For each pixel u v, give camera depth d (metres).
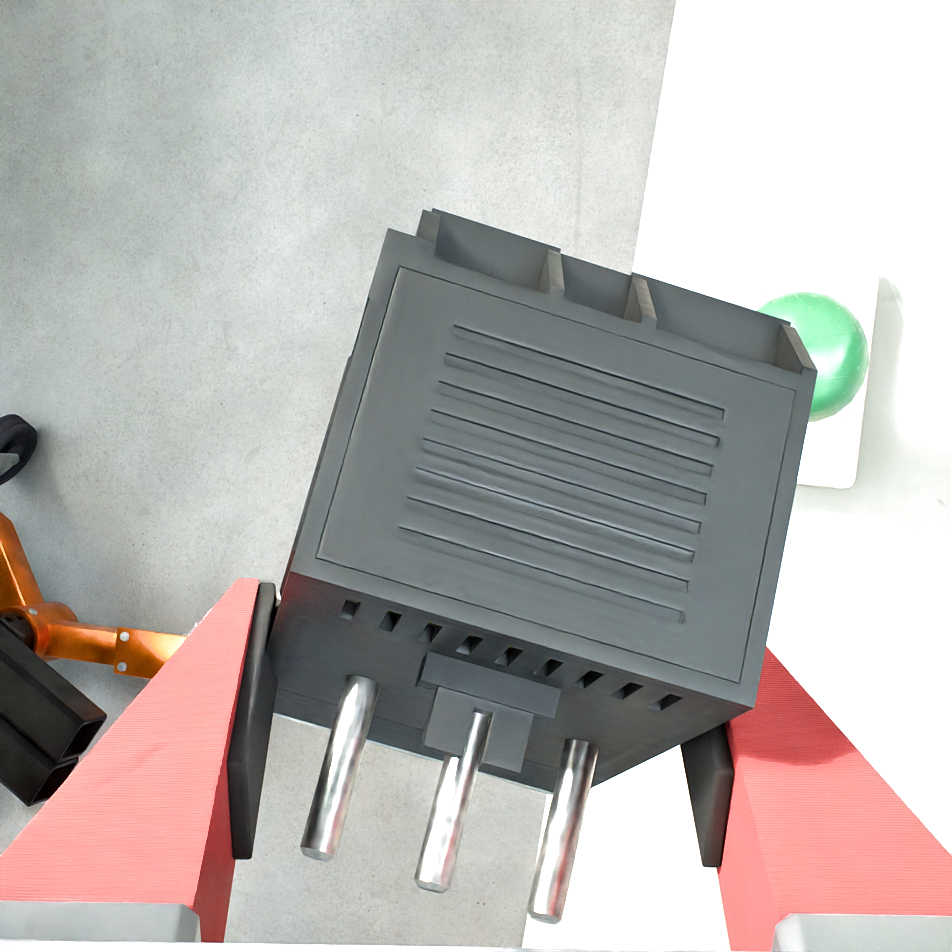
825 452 0.421
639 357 0.158
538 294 0.158
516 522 0.151
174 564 1.498
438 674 0.161
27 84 1.533
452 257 0.170
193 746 0.160
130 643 1.406
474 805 1.422
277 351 1.467
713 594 0.153
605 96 1.381
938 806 0.431
